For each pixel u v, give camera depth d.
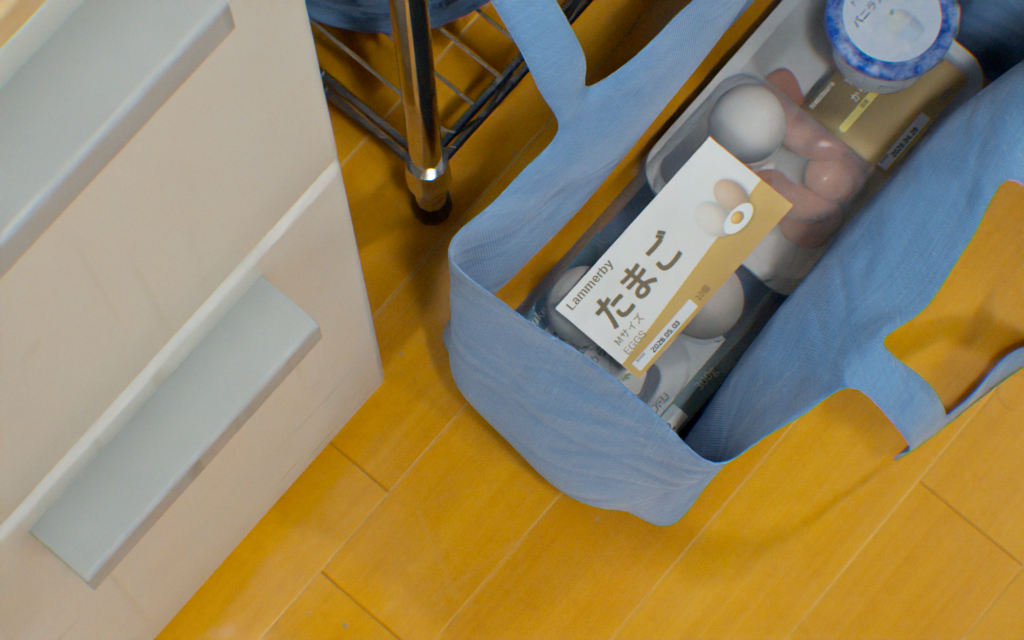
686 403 1.656
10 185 0.894
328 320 1.450
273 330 1.286
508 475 1.689
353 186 1.734
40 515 1.261
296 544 1.679
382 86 1.751
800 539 1.678
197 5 0.909
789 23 1.730
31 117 0.899
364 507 1.684
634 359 1.589
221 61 1.054
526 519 1.682
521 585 1.672
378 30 1.657
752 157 1.649
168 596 1.574
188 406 1.277
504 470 1.689
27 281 1.043
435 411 1.699
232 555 1.677
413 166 1.639
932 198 1.530
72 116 0.899
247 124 1.129
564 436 1.540
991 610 1.667
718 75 1.712
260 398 1.290
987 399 1.700
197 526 1.519
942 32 1.661
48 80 0.903
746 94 1.638
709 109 1.711
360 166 1.738
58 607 1.395
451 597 1.670
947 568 1.673
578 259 1.679
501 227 1.516
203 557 1.580
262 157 1.174
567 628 1.665
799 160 1.734
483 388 1.582
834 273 1.543
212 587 1.673
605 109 1.519
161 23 0.907
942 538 1.678
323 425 1.603
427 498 1.685
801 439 1.693
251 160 1.165
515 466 1.690
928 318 1.712
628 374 1.625
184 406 1.277
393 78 1.752
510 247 1.559
